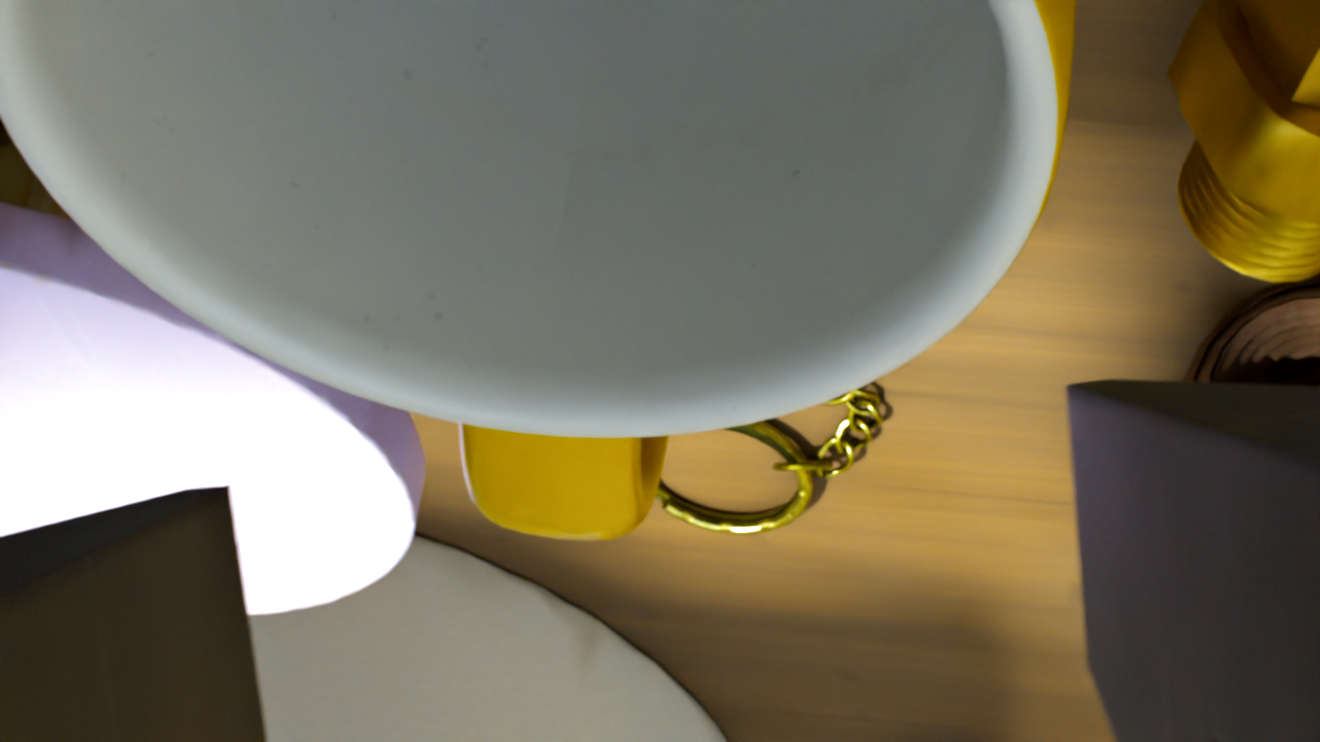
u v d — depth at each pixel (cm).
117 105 31.6
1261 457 10.1
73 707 10.6
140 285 40.9
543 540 52.5
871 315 31.4
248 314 32.2
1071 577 51.4
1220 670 10.9
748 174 33.6
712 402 32.2
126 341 41.1
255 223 32.6
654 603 53.3
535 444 34.0
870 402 48.8
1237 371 45.8
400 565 52.4
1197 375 45.7
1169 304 46.7
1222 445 10.5
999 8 28.0
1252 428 10.5
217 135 32.7
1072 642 52.5
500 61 34.7
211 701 12.2
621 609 53.5
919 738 55.0
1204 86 40.7
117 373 41.6
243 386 41.5
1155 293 46.5
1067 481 49.7
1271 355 46.1
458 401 32.6
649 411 32.4
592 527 35.1
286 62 33.6
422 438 51.1
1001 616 52.3
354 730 50.6
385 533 43.3
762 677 54.3
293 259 32.7
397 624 51.8
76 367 41.6
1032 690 53.6
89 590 10.9
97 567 11.0
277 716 50.4
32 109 30.5
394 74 34.2
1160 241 45.8
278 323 32.3
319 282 32.7
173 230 31.9
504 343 32.9
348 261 33.0
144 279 31.9
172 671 11.8
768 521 50.9
